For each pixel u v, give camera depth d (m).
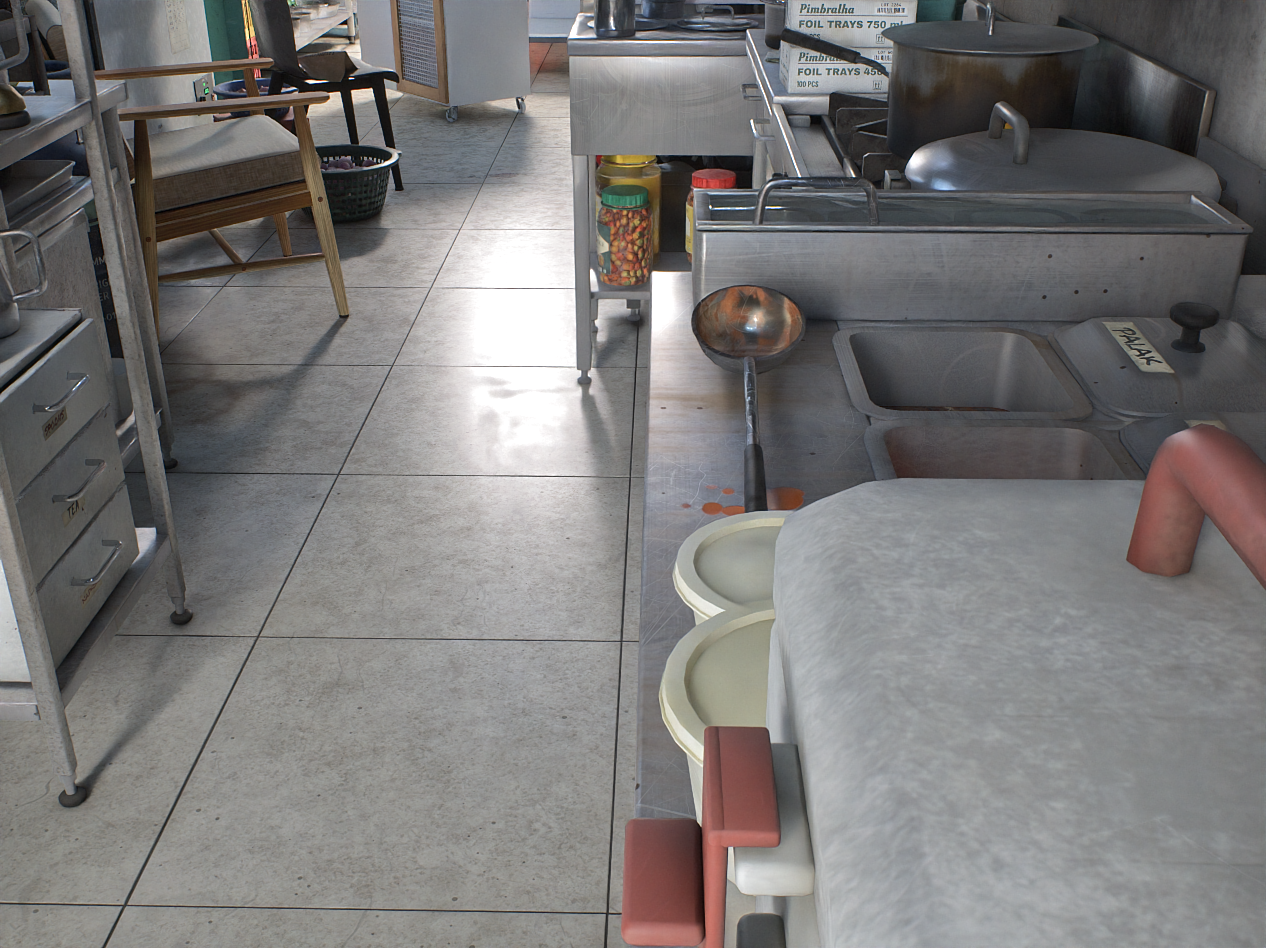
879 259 1.020
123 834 1.750
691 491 0.781
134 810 1.792
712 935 0.265
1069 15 1.978
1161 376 0.886
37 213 2.149
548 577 2.339
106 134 2.419
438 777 1.853
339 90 4.550
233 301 3.674
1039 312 1.036
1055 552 0.315
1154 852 0.224
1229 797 0.236
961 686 0.266
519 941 1.582
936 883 0.217
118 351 2.967
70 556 1.813
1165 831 0.228
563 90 6.499
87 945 1.578
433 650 2.135
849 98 1.994
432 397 3.065
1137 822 0.230
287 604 2.260
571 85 2.819
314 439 2.859
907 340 1.018
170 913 1.624
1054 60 1.500
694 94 2.822
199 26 5.209
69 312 1.861
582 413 2.982
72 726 1.958
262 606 2.254
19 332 1.789
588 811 1.789
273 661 2.108
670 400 0.903
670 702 0.478
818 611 0.304
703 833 0.280
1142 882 0.217
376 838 1.743
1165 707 0.260
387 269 3.933
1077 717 0.257
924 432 0.859
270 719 1.972
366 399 3.055
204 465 2.745
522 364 3.249
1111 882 0.217
